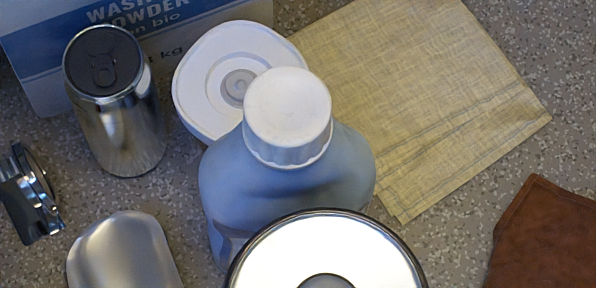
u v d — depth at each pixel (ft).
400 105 2.961
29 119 2.959
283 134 2.052
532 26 3.051
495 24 3.052
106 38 2.497
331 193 2.305
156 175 2.913
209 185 2.338
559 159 2.932
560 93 2.990
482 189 2.905
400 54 3.006
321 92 2.078
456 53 3.008
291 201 2.302
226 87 2.624
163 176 2.912
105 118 2.526
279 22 3.050
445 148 2.928
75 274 2.788
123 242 2.844
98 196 2.894
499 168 2.923
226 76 2.651
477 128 2.949
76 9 2.535
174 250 2.851
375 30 3.027
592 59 3.022
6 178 2.669
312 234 2.108
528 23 3.054
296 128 2.057
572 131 2.956
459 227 2.873
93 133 2.635
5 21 2.462
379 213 2.884
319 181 2.234
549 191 2.891
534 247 2.820
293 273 2.085
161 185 2.904
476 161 2.921
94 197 2.893
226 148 2.278
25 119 2.959
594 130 2.958
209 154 2.350
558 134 2.954
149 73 2.532
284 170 2.145
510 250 2.815
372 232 2.110
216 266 2.838
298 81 2.085
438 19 3.039
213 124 2.596
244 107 2.070
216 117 2.602
